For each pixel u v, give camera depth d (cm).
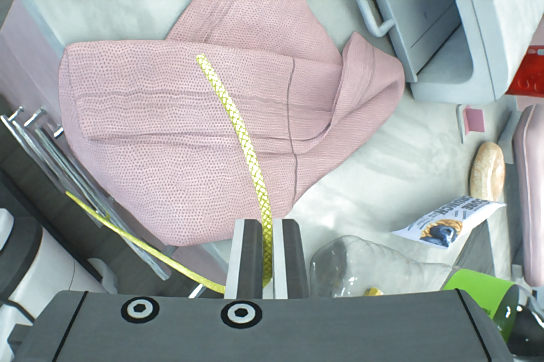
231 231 24.6
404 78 34.1
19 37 27.8
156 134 22.9
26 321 31.0
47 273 35.8
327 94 29.9
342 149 31.1
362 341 7.6
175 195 23.0
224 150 24.2
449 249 48.8
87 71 19.8
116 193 23.5
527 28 31.1
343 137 31.2
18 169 84.0
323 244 33.5
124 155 22.2
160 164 22.9
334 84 29.9
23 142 56.8
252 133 25.0
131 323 8.0
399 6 34.5
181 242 23.1
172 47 21.9
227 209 24.3
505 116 56.0
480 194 48.5
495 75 29.9
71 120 21.6
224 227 24.2
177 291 115.0
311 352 7.4
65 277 37.9
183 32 23.2
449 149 44.9
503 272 66.3
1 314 30.6
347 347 7.5
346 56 31.5
